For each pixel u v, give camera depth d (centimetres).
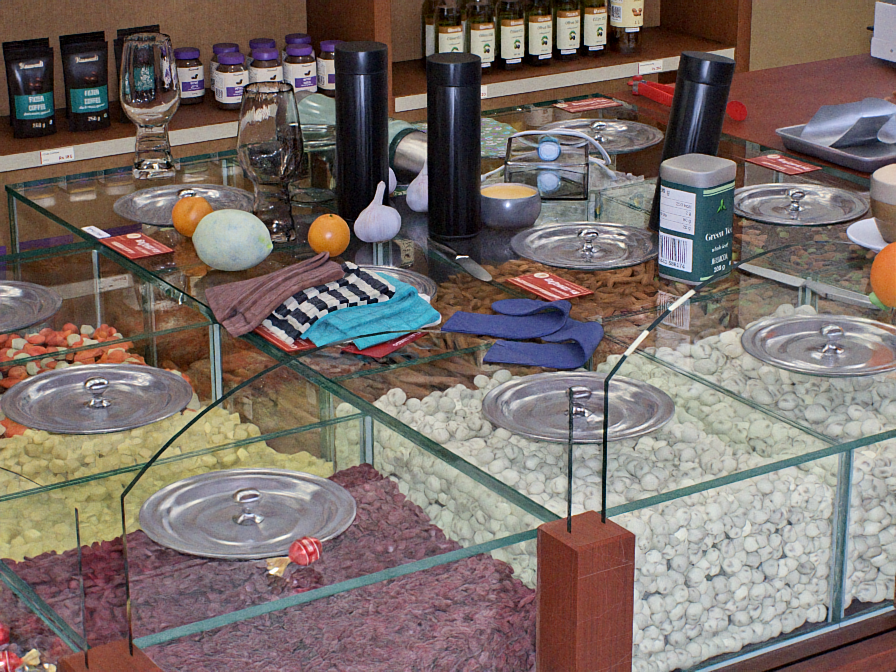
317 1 504.7
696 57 257.3
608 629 183.9
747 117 323.4
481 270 251.8
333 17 499.6
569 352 224.9
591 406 213.2
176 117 474.3
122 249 260.8
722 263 248.3
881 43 355.6
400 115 532.9
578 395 209.5
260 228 250.3
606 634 183.9
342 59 264.7
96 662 160.8
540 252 262.3
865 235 260.8
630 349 180.3
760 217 272.7
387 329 229.2
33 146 450.7
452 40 506.5
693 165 245.2
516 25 513.7
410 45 528.8
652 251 259.1
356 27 491.4
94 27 482.2
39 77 454.7
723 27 547.0
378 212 261.0
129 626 161.1
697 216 244.2
